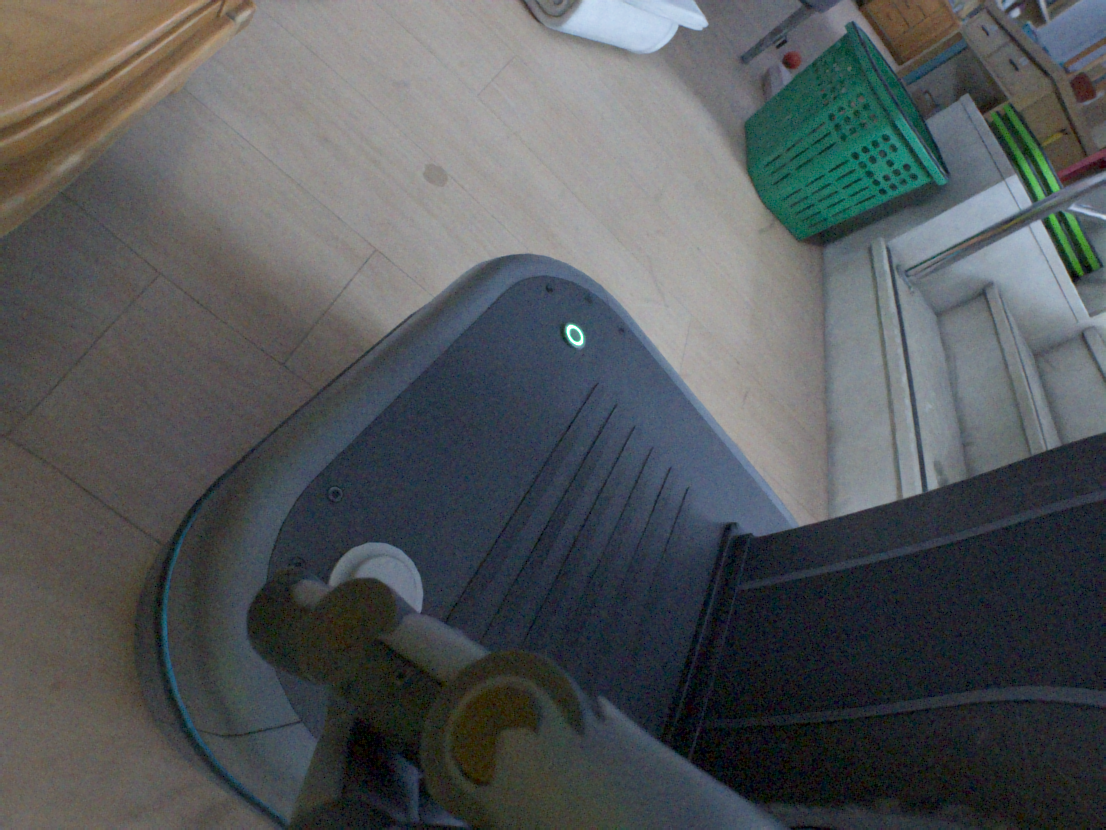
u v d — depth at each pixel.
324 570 0.273
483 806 0.070
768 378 1.218
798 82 1.577
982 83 3.946
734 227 1.390
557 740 0.072
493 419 0.371
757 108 1.885
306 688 0.249
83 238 0.475
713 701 0.374
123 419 0.455
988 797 0.226
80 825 0.356
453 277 0.749
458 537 0.324
